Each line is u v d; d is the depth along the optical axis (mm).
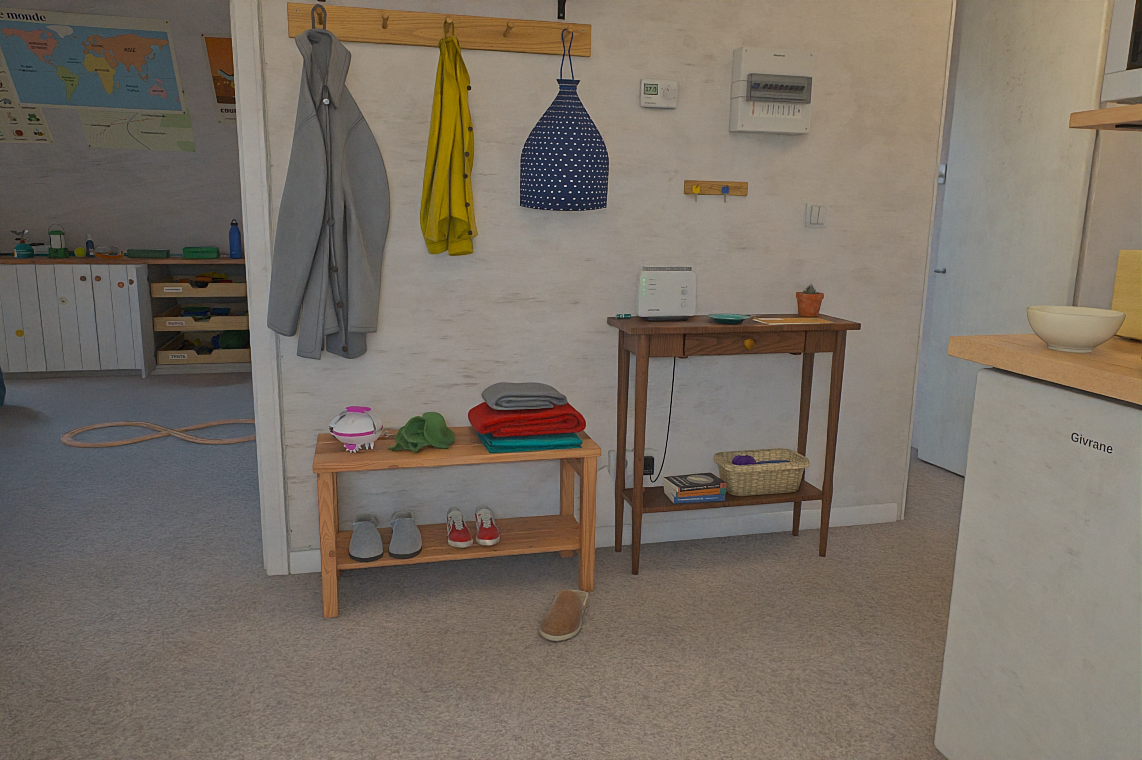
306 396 2475
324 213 2218
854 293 2862
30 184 5246
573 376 2669
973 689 1594
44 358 5226
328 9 2267
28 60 4668
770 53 2547
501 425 2346
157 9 4594
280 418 2469
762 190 2704
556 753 1739
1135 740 1257
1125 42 1442
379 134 2381
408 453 2298
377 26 2306
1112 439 1278
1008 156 3286
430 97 2395
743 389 2829
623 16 2485
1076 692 1360
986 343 1501
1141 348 1475
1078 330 1382
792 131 2615
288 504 2521
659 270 2530
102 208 5470
